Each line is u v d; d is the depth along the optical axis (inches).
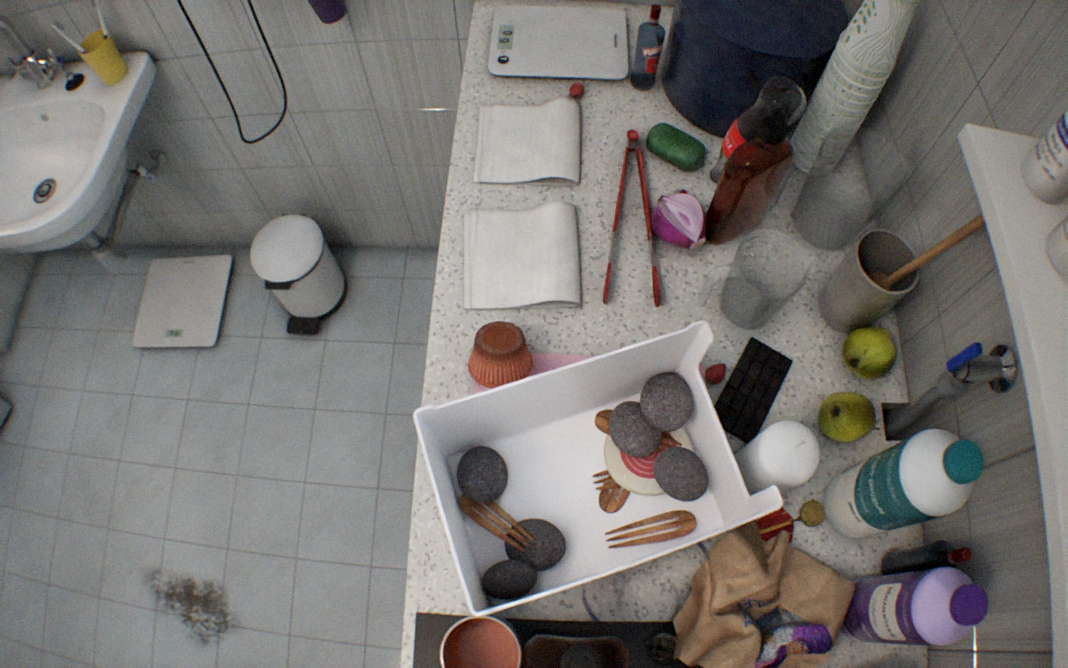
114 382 68.33
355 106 52.37
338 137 56.22
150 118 52.56
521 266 33.10
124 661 56.27
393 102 51.96
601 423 29.18
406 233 71.64
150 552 60.99
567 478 28.93
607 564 27.49
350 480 64.49
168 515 62.61
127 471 64.32
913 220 30.64
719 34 30.03
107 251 54.87
